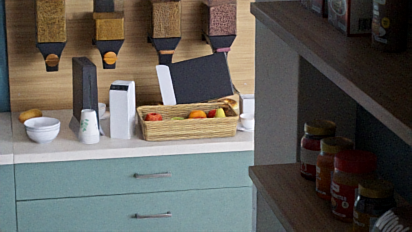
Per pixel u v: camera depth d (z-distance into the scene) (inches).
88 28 188.50
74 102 179.65
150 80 192.83
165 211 175.26
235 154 174.71
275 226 98.92
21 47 187.40
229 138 175.02
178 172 173.88
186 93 182.86
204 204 176.09
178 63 183.32
